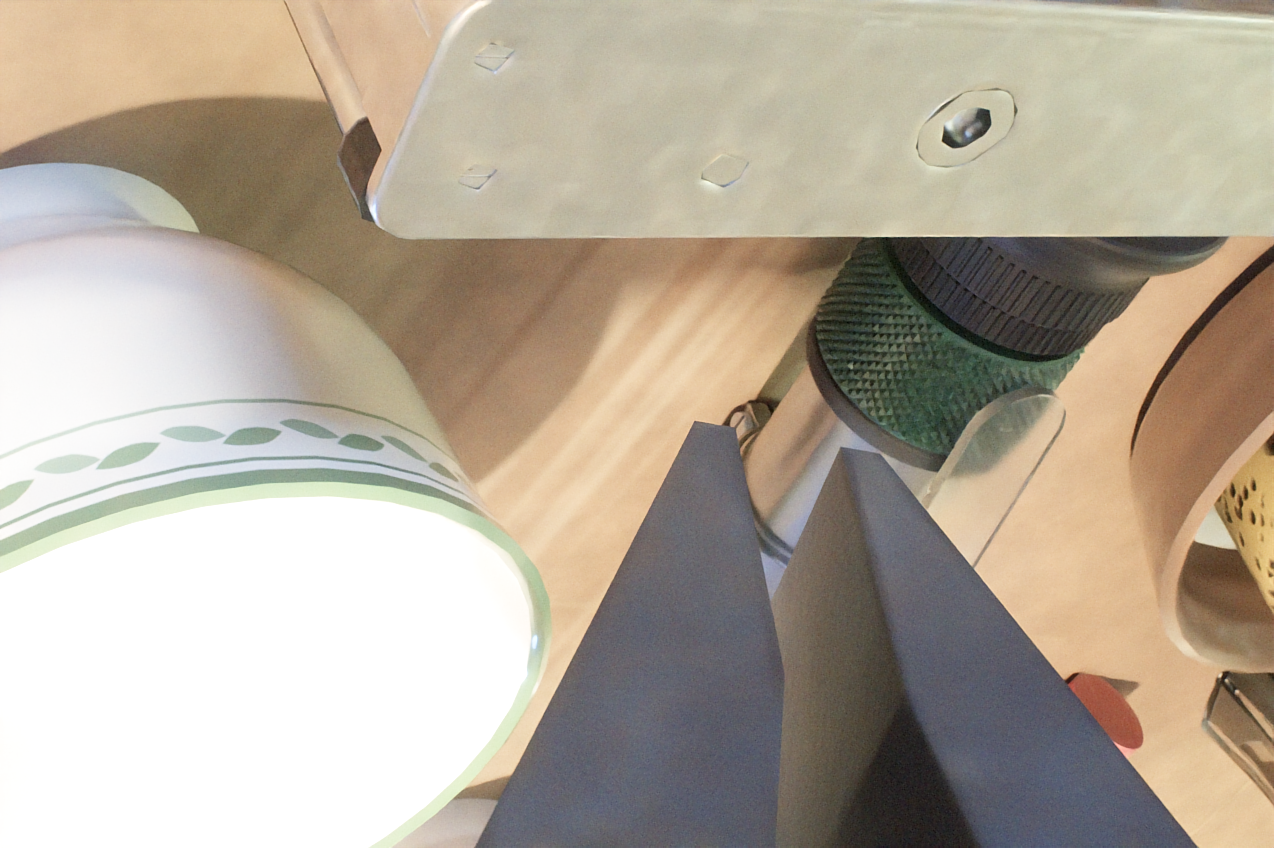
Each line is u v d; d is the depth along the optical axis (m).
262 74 0.304
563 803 0.077
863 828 0.089
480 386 0.364
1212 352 0.411
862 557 0.094
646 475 0.396
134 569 0.332
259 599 0.331
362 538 0.323
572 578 0.410
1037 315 0.333
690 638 0.086
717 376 0.383
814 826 0.094
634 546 0.090
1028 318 0.334
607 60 0.223
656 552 0.090
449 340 0.354
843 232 0.253
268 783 0.323
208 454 0.258
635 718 0.082
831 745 0.094
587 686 0.082
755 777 0.080
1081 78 0.248
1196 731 0.542
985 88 0.244
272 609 0.330
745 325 0.376
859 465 0.099
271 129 0.312
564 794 0.077
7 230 0.292
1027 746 0.085
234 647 0.331
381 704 0.319
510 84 0.221
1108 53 0.247
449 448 0.289
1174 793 0.562
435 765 0.314
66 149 0.302
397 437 0.275
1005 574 0.460
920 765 0.085
